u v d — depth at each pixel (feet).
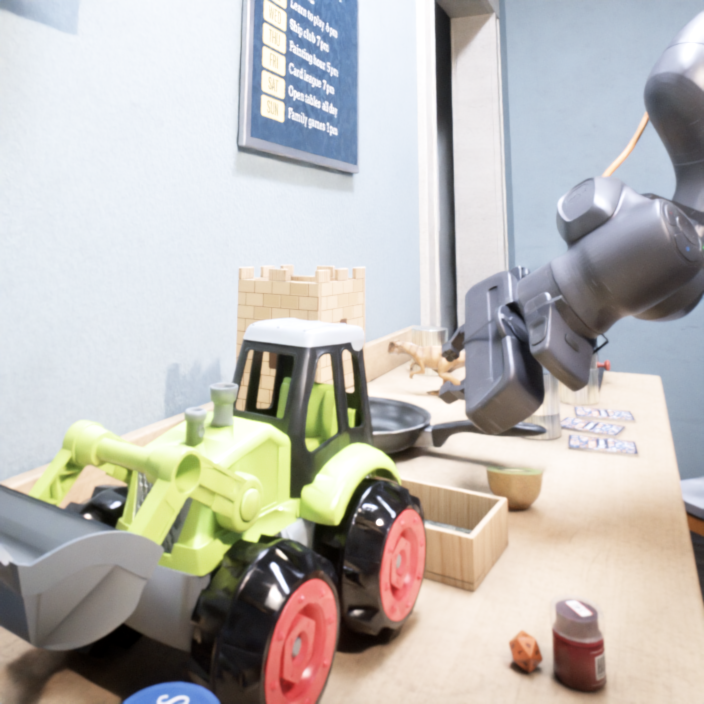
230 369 3.011
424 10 6.117
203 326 2.846
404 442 2.821
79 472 1.384
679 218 2.154
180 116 2.795
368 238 4.678
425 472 2.659
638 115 9.914
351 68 4.458
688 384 9.095
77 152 2.260
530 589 1.777
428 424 2.917
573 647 1.388
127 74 2.513
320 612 1.303
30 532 1.207
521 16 10.892
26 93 2.083
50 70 2.176
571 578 1.836
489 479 2.311
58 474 1.371
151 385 2.522
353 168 4.378
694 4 9.846
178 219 2.738
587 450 2.938
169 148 2.714
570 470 2.698
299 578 1.250
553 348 2.122
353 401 1.884
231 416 1.556
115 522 1.485
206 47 3.004
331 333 1.746
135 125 2.535
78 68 2.289
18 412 1.981
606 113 10.104
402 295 5.270
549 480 2.584
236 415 1.695
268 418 1.641
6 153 2.001
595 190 2.388
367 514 1.544
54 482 1.346
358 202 4.551
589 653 1.380
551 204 10.217
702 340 9.111
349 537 1.516
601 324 2.206
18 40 2.068
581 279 2.206
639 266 2.095
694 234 2.163
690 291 2.382
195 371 2.775
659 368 9.267
